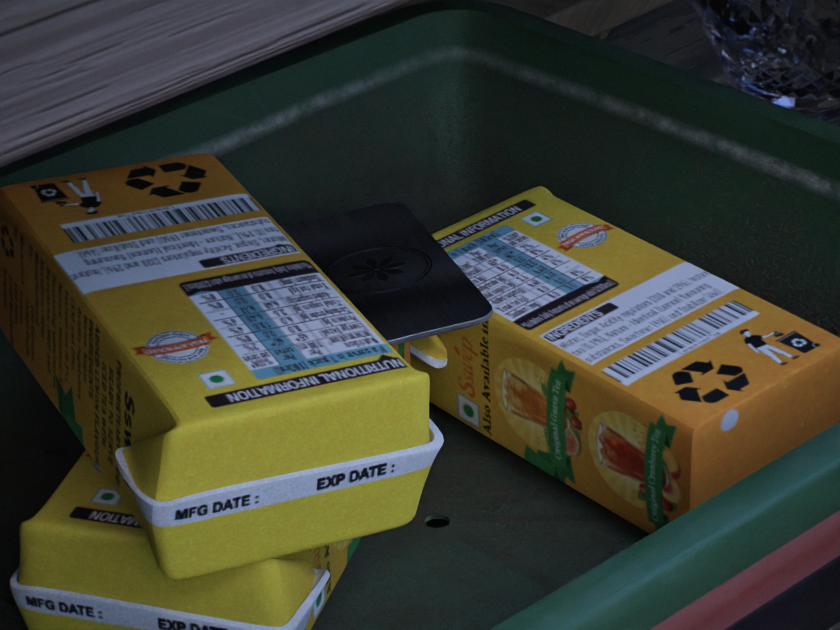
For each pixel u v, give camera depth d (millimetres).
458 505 586
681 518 485
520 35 696
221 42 298
